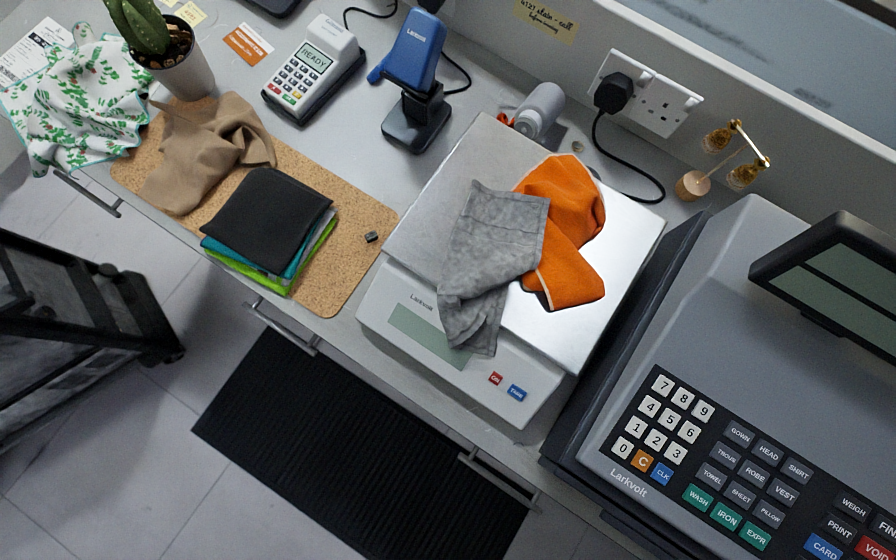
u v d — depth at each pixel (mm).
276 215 636
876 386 439
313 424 1474
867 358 439
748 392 461
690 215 676
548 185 548
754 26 1522
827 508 446
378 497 1428
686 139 655
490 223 547
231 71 722
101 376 1334
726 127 599
